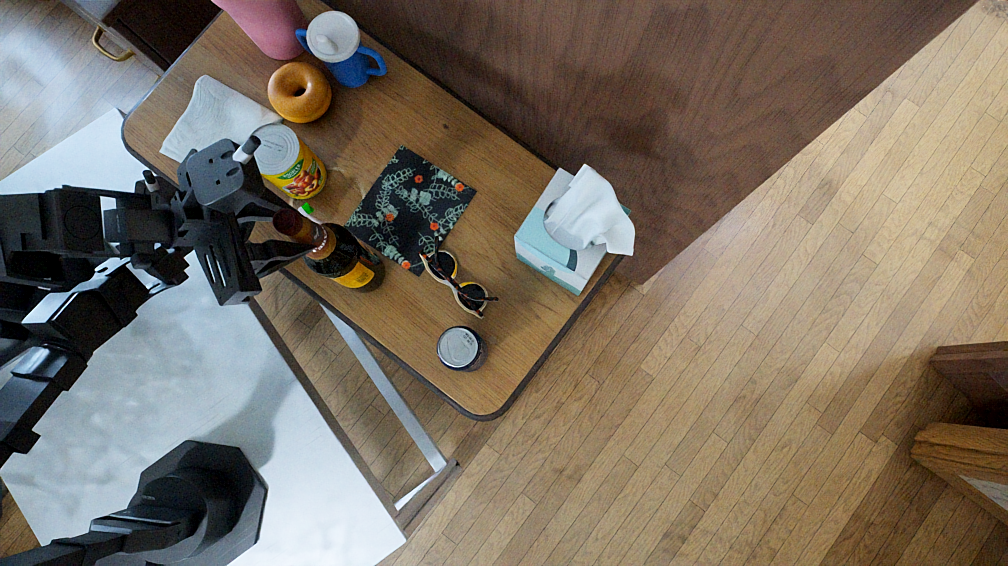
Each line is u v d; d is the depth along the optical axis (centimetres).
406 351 80.3
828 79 54.4
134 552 67.2
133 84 171.7
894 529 153.2
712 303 161.8
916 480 154.9
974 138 168.3
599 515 153.9
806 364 159.4
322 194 83.6
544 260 71.9
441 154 84.4
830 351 159.8
